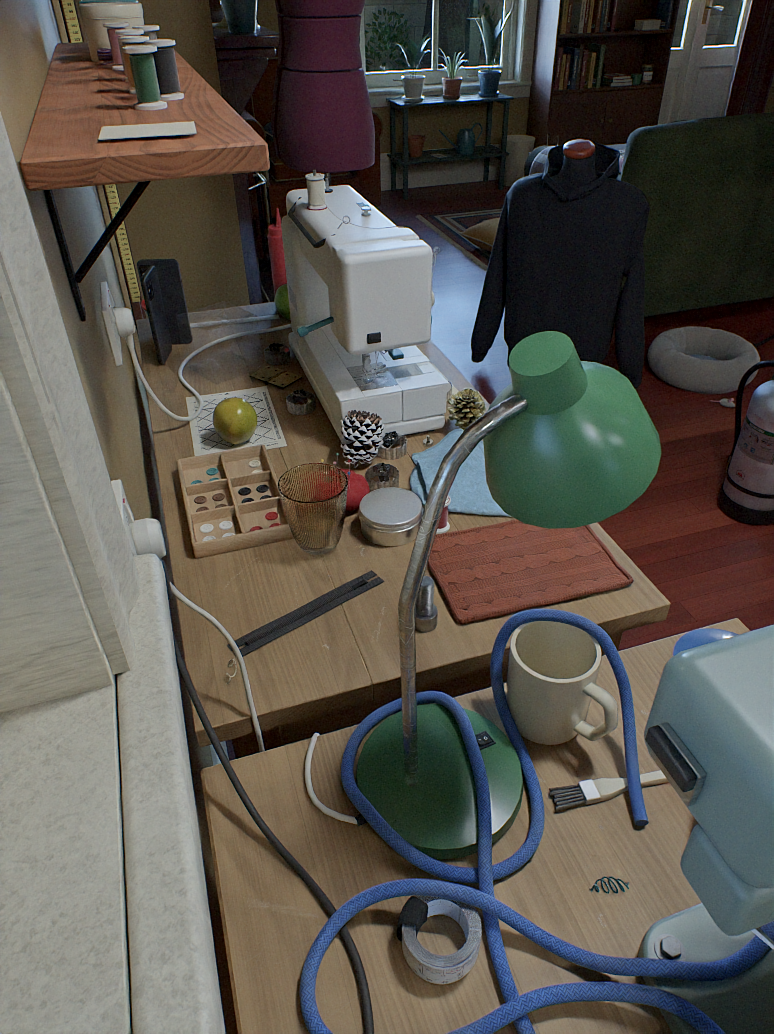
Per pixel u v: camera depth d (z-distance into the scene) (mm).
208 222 2572
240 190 2629
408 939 538
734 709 261
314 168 1729
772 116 2819
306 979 532
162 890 338
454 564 915
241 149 534
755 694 265
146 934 323
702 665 276
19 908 332
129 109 656
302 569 919
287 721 765
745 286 3166
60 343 383
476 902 551
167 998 303
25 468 340
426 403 1134
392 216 4768
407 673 547
